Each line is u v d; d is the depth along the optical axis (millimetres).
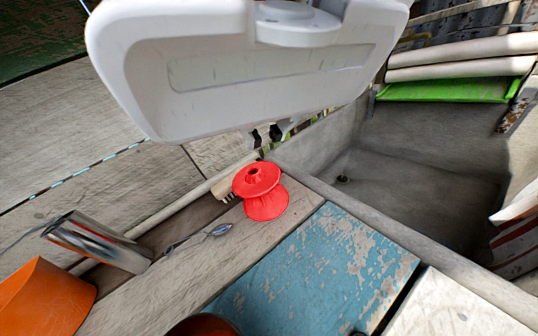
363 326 137
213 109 84
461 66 359
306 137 545
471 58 343
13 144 214
